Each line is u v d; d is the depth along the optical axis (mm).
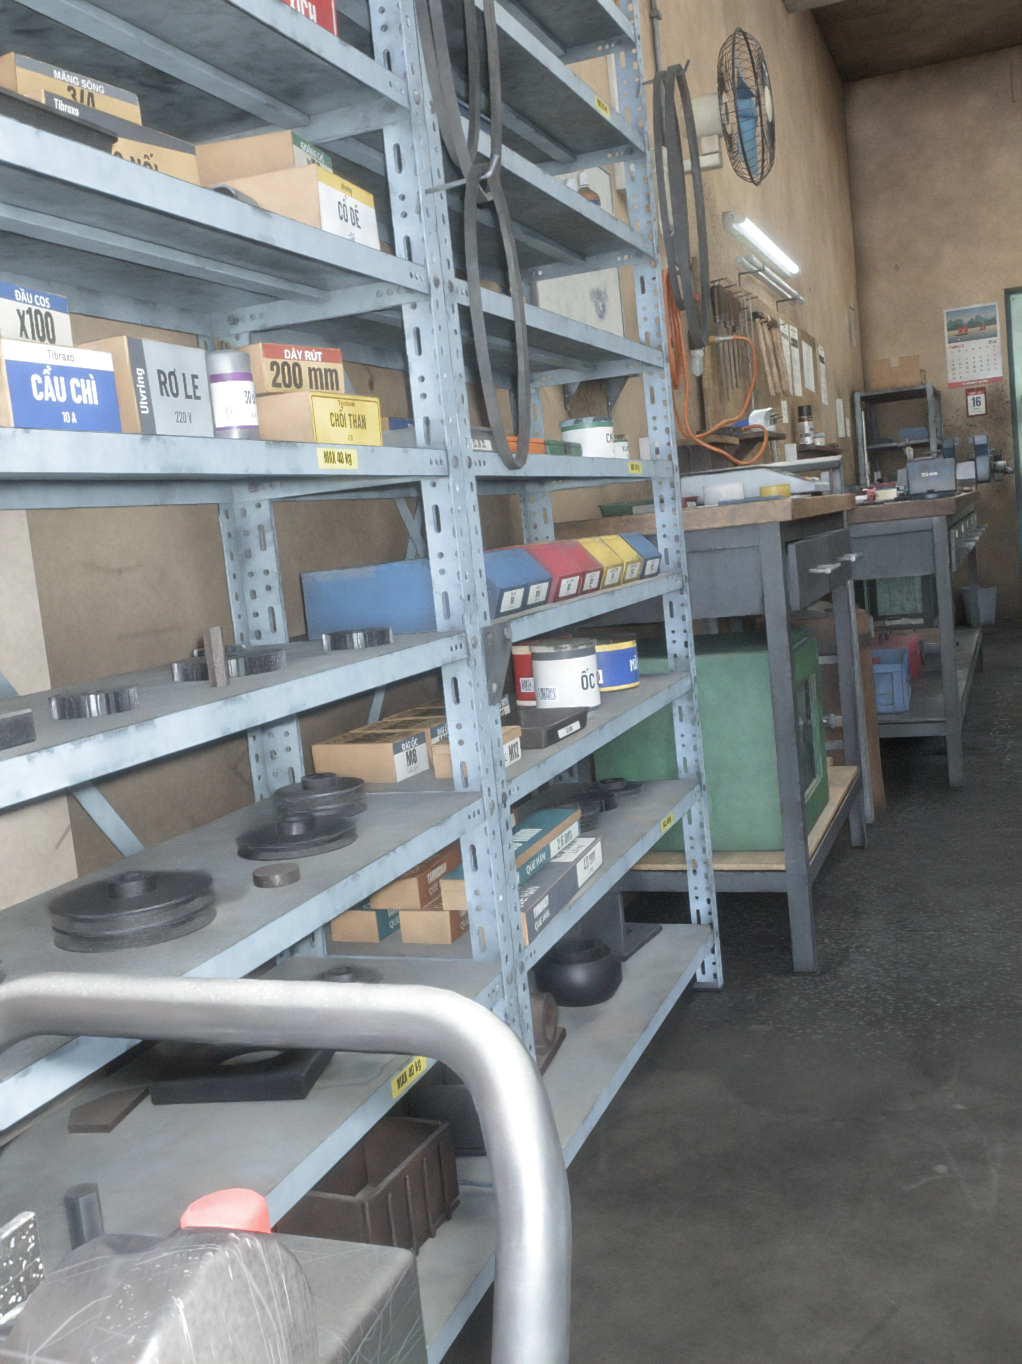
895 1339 1391
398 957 1574
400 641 1395
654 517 2451
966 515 5564
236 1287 254
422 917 1609
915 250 8314
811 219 6617
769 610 2428
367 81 1289
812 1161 1783
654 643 2914
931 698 4273
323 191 1243
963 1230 1581
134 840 1357
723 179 4574
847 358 7744
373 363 1911
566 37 2278
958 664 5018
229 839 1371
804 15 6790
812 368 6119
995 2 7188
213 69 1273
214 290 1400
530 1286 364
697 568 2514
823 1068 2071
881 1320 1425
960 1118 1861
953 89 8105
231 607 1542
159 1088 1206
